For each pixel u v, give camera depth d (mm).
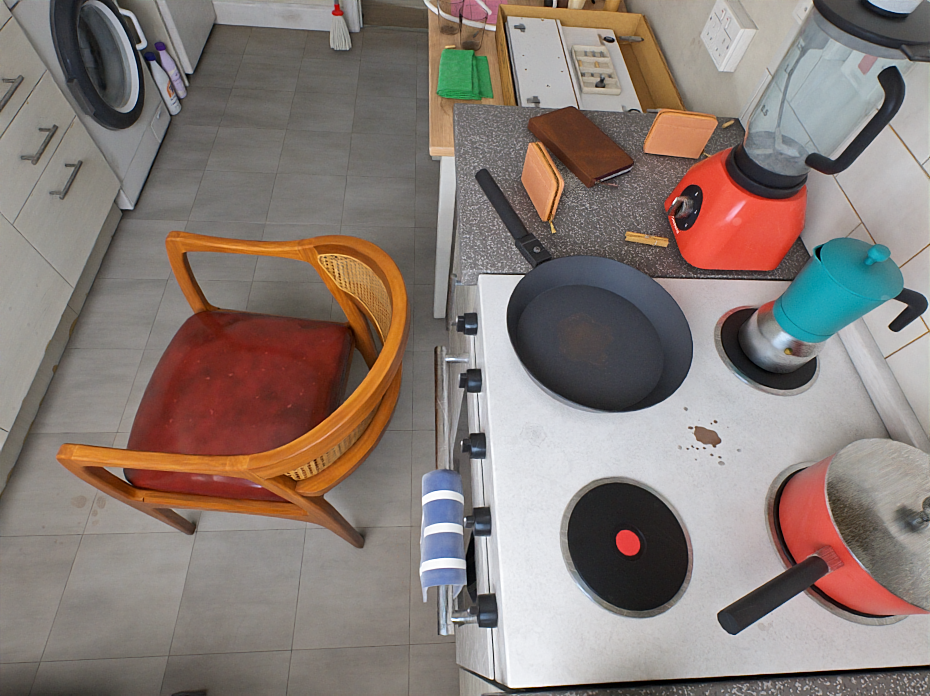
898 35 520
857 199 763
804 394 710
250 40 2656
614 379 681
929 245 656
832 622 558
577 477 619
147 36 2210
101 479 933
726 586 568
